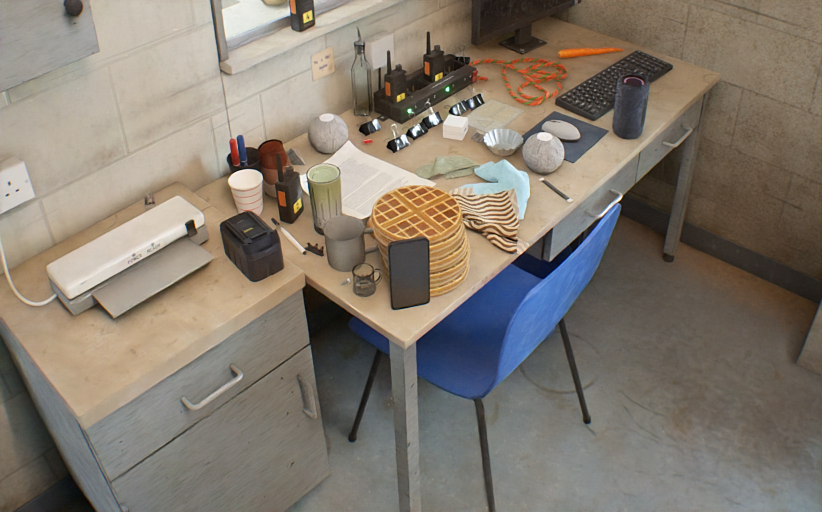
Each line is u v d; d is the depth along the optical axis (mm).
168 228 1529
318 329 2425
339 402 2186
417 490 1756
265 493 1717
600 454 2006
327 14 2013
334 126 1935
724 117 2461
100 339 1363
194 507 1536
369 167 1917
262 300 1470
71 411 1240
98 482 1443
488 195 1789
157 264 1493
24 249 1546
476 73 2261
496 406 2166
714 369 2245
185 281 1506
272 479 1719
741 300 2497
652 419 2099
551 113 2124
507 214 1728
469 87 2262
